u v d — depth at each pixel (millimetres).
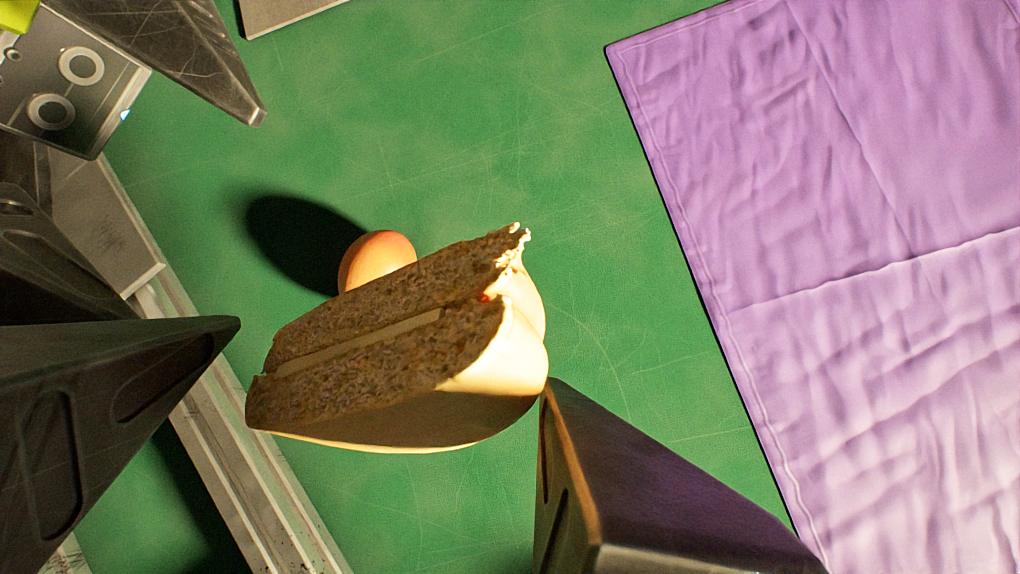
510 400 79
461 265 82
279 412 97
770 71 280
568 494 66
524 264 285
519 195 293
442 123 311
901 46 270
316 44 339
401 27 329
